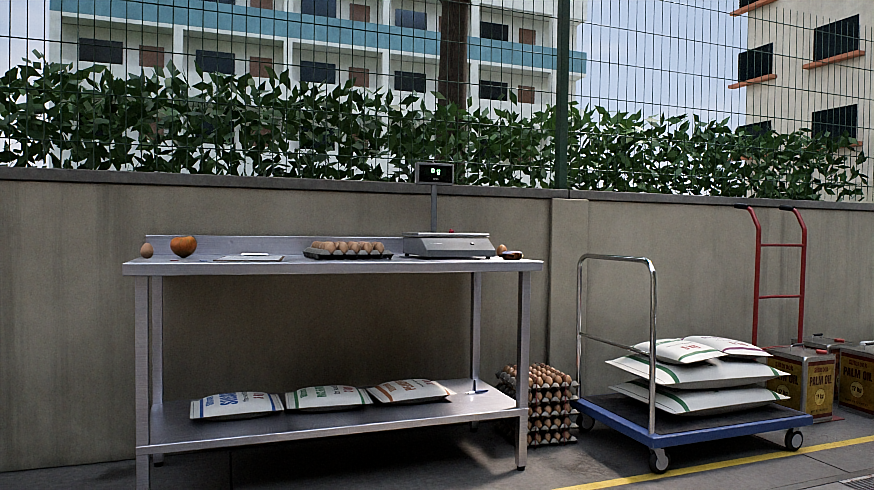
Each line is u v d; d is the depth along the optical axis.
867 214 3.896
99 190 2.348
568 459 2.505
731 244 3.491
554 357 3.062
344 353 2.712
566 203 3.056
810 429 2.914
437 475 2.325
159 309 2.334
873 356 3.083
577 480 2.294
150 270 1.847
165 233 2.436
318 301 2.663
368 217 2.730
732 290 3.505
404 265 2.133
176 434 2.006
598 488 2.222
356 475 2.313
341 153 3.162
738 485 2.258
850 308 3.868
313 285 2.653
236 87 2.938
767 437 2.796
